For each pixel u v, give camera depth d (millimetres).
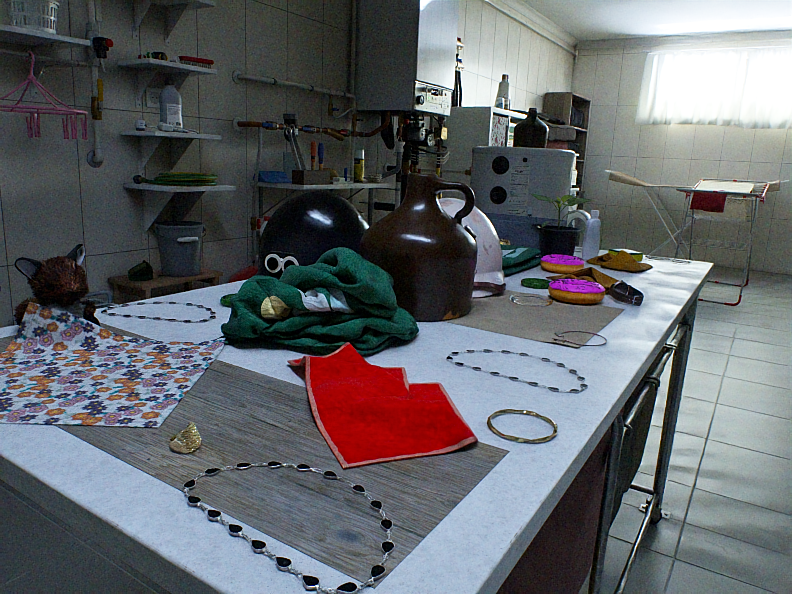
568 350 821
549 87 6746
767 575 1568
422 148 4248
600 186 7418
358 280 746
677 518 1819
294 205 1120
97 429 529
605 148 7308
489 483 471
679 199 6953
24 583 1421
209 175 2568
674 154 6901
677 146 6869
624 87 7071
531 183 3239
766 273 6493
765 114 6311
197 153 2829
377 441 527
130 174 2551
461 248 928
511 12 5570
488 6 5151
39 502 456
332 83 3575
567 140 5957
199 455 493
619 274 1430
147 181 2480
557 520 1062
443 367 732
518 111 5243
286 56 3219
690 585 1521
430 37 3534
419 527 409
